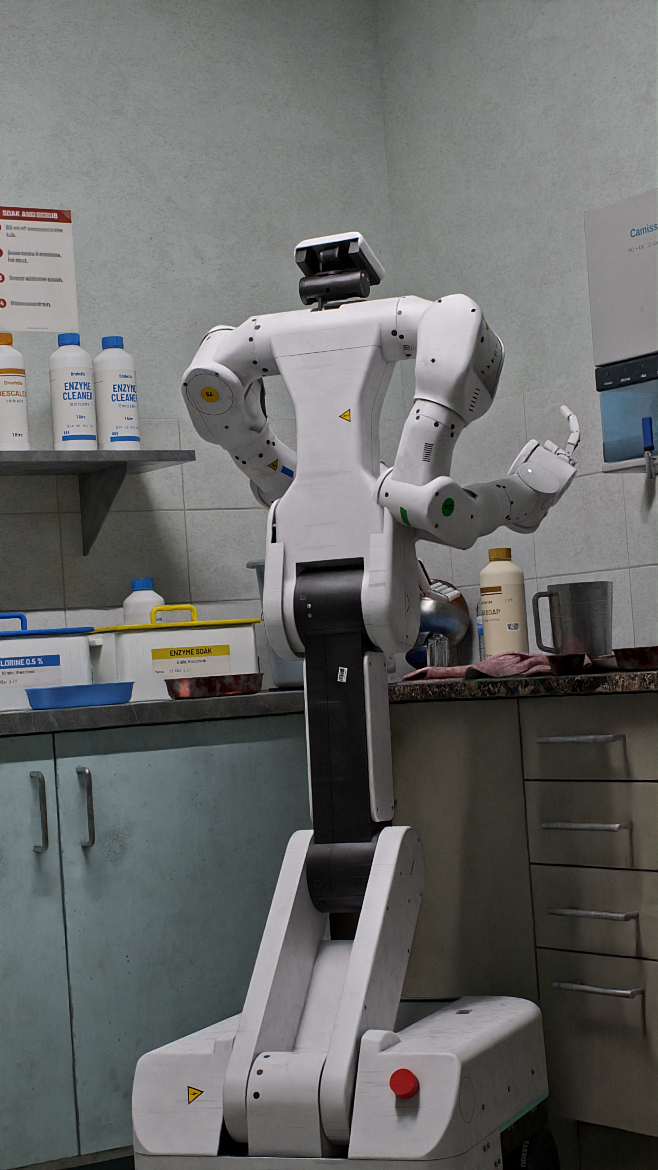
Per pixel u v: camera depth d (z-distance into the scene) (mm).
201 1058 3261
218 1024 3519
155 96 4756
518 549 4711
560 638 4198
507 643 4226
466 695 3838
